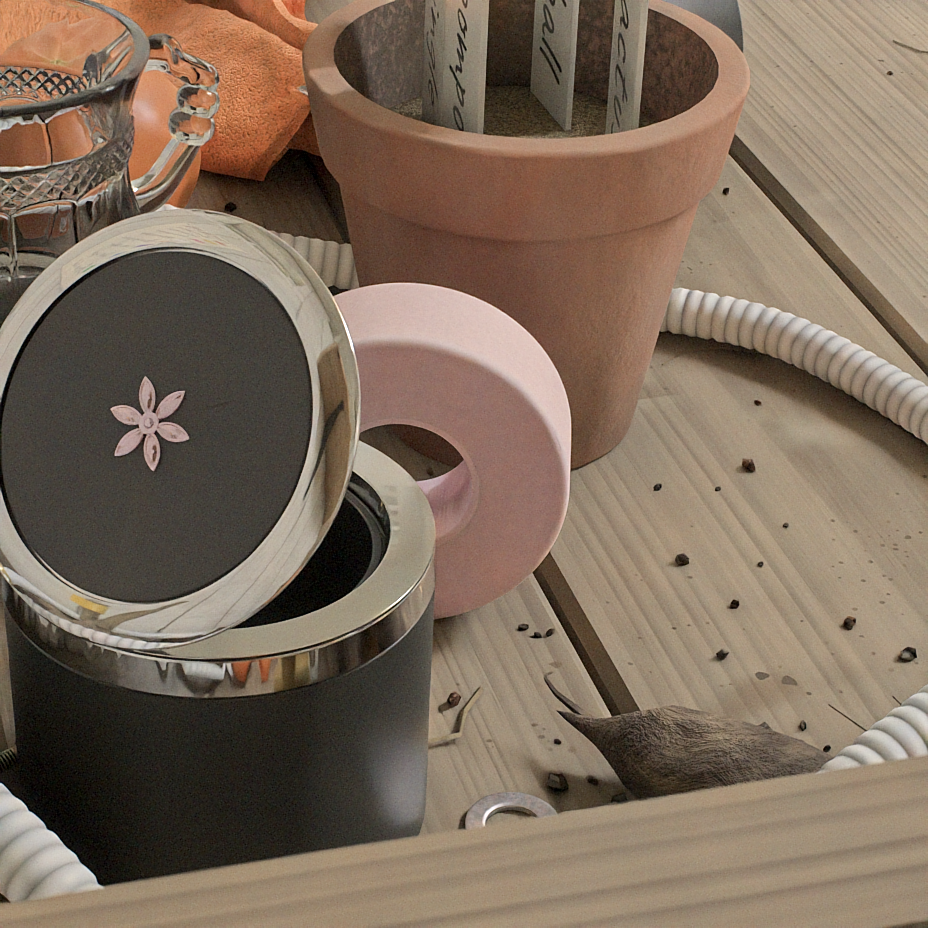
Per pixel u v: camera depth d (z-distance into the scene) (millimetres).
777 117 731
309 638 394
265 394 384
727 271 645
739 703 487
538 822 168
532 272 514
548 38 556
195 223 396
